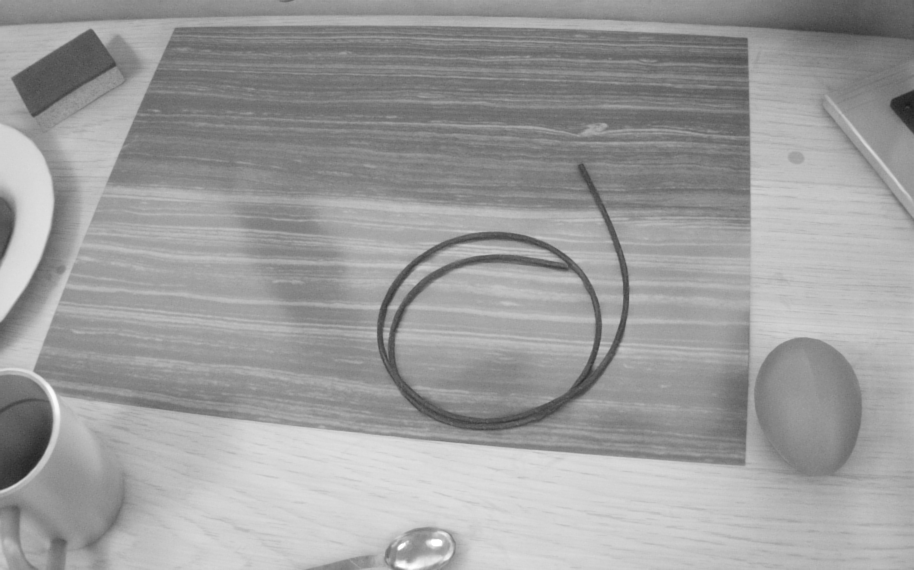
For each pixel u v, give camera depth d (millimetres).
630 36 748
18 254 690
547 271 646
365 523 570
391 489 580
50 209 705
